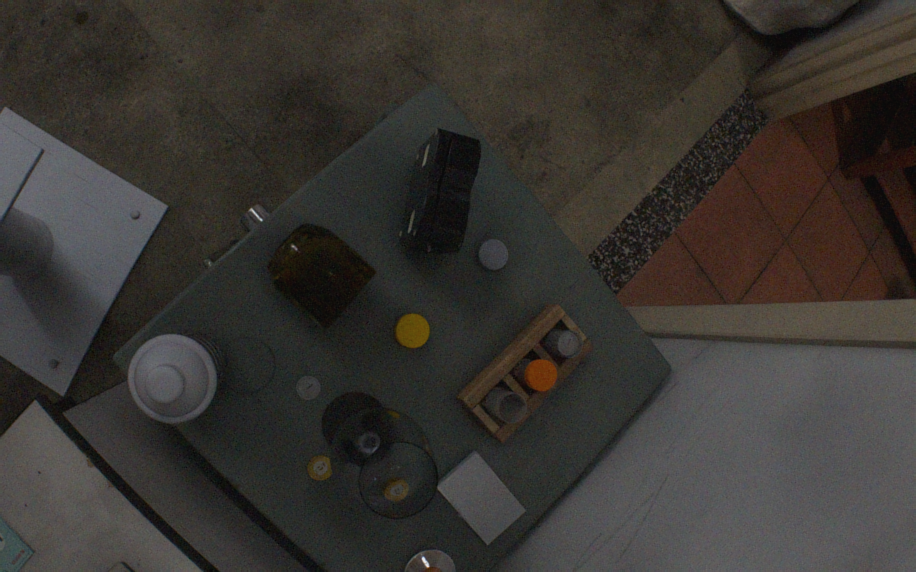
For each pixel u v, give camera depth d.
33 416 0.452
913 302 0.496
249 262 0.623
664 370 0.748
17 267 0.994
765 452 0.532
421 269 0.671
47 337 1.124
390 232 0.664
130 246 1.180
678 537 0.528
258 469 0.615
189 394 0.460
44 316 1.125
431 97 0.683
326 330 0.641
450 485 0.660
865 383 0.492
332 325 0.643
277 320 0.628
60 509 0.453
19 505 0.442
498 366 0.660
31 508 0.445
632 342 0.737
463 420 0.676
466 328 0.682
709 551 0.484
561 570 0.609
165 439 0.718
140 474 0.554
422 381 0.666
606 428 0.723
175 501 0.578
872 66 1.221
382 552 0.645
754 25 1.579
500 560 0.703
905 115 1.686
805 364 0.585
